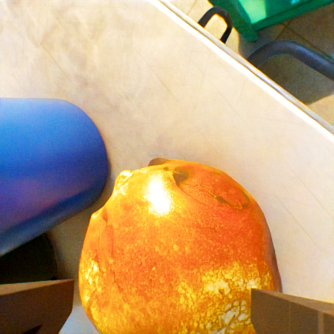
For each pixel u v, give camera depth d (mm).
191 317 96
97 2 149
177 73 138
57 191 131
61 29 163
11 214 110
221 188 115
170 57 138
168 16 134
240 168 135
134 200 113
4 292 60
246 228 106
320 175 121
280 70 872
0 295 57
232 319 99
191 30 131
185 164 129
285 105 121
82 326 216
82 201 155
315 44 817
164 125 148
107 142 167
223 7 539
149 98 148
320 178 121
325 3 679
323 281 130
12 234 115
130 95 153
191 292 96
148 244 101
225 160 137
